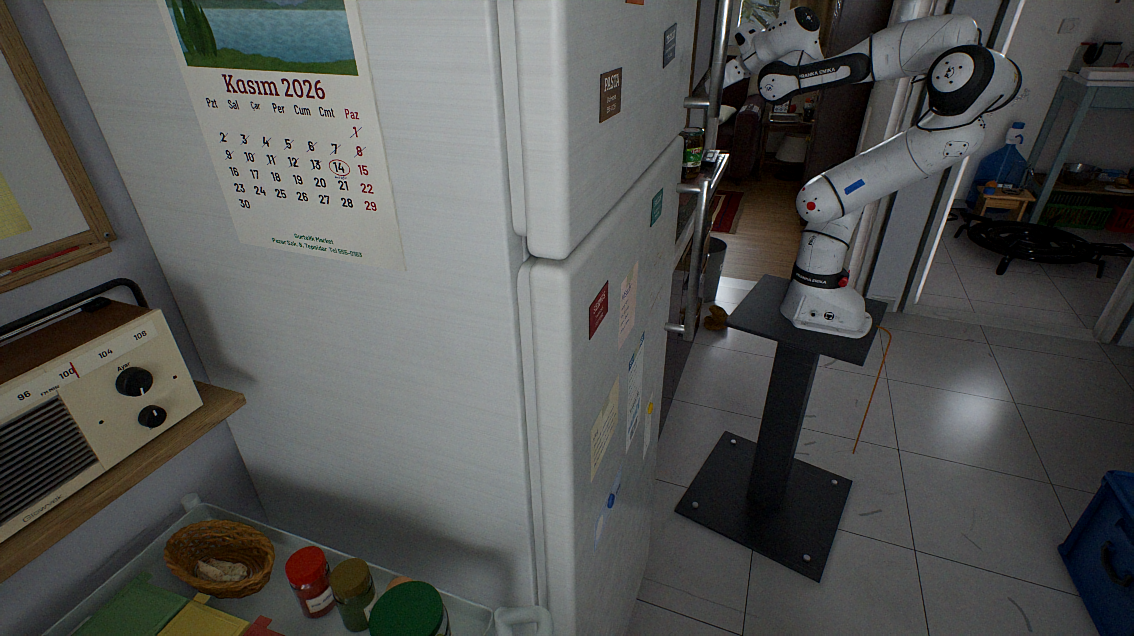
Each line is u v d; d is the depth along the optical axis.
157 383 0.694
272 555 0.783
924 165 1.170
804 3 4.533
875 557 1.701
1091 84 3.370
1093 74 3.397
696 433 2.167
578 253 0.598
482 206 0.553
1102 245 3.388
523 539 0.797
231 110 0.604
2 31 0.626
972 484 1.937
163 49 0.603
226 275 0.752
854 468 2.004
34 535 0.589
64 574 0.794
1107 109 3.421
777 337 1.429
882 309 1.538
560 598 0.834
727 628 1.523
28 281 0.655
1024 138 4.004
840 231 1.385
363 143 0.562
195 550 0.832
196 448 0.945
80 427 0.624
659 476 1.984
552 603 0.849
